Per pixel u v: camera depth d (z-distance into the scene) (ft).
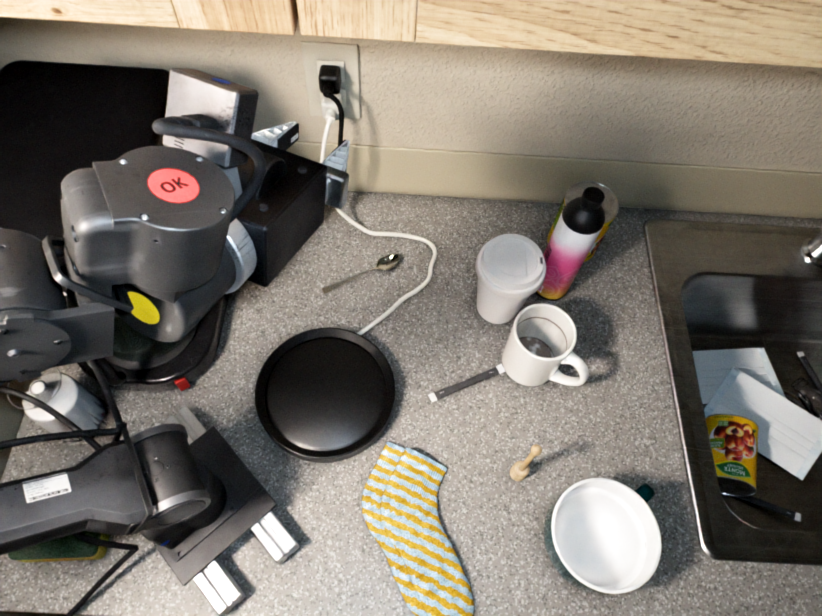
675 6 1.112
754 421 3.171
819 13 1.112
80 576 2.242
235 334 2.735
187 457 1.905
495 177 3.012
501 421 2.592
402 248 2.994
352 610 2.226
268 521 2.266
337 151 1.525
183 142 1.081
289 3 1.139
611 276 2.966
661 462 2.536
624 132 2.739
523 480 2.477
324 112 2.563
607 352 2.769
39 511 1.618
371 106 2.667
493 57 2.416
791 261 3.043
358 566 2.297
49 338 0.974
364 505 2.384
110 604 2.203
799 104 2.558
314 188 1.353
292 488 2.424
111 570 2.143
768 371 3.353
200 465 2.046
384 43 2.380
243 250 1.197
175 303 1.067
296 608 2.221
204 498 1.860
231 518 2.247
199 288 1.112
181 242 0.925
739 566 2.353
